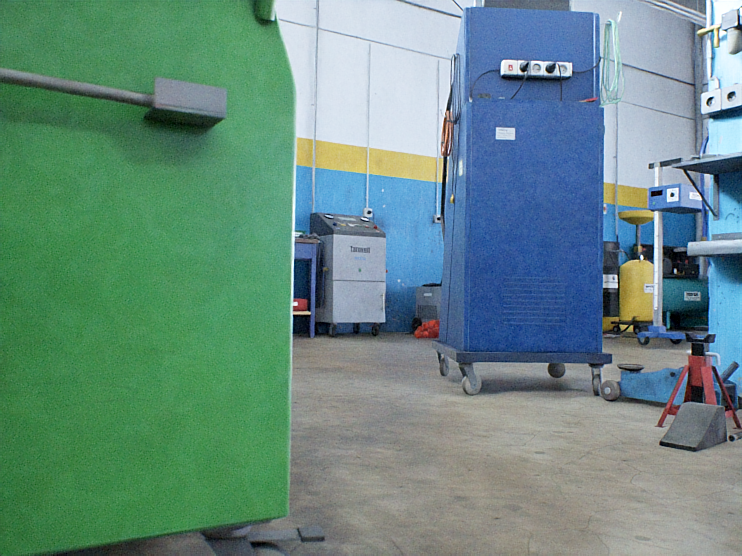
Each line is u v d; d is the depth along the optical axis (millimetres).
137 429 664
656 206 5444
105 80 652
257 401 728
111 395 652
